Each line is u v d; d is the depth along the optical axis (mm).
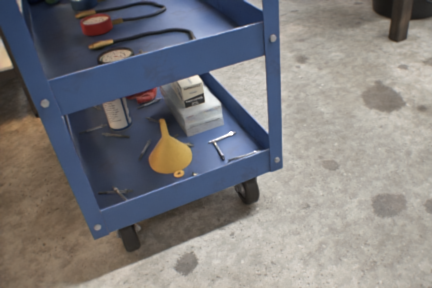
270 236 1008
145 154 1090
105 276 960
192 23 978
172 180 997
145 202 881
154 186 986
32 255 1030
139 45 904
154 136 1151
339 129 1326
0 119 1589
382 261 919
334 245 968
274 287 895
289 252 965
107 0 1196
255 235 1016
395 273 891
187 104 1114
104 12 1111
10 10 582
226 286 909
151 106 1282
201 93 1112
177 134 1138
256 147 1068
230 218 1068
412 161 1172
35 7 1219
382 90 1488
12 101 1698
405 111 1370
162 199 896
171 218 1088
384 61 1661
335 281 891
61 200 1184
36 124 1532
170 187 888
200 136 1130
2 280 976
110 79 704
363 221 1016
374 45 1785
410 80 1525
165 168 1012
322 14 2126
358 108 1411
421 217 1007
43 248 1046
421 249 933
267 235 1012
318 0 2300
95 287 938
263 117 1422
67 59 883
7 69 1426
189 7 1072
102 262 993
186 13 1038
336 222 1023
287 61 1739
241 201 1113
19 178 1284
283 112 1435
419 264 903
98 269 978
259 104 1491
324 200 1086
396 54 1700
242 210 1086
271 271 928
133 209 877
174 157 1015
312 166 1197
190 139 1123
